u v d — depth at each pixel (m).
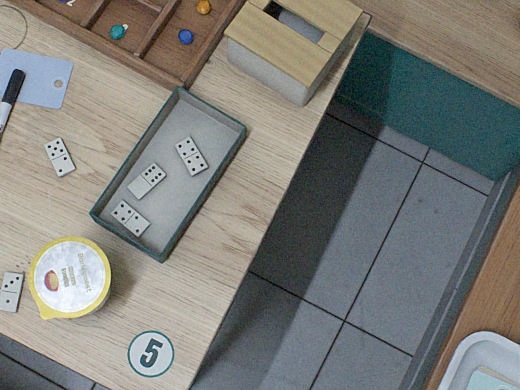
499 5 1.438
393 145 1.841
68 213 1.038
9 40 1.093
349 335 1.732
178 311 1.014
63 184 1.047
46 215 1.036
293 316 1.737
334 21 1.022
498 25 1.428
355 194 1.809
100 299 0.908
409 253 1.781
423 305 1.754
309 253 1.772
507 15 1.434
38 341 0.997
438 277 1.771
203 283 1.024
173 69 1.080
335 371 1.712
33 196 1.042
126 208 1.030
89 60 1.091
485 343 0.765
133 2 1.090
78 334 1.001
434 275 1.772
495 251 0.803
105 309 1.010
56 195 1.043
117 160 1.058
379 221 1.796
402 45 1.414
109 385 0.988
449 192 1.820
